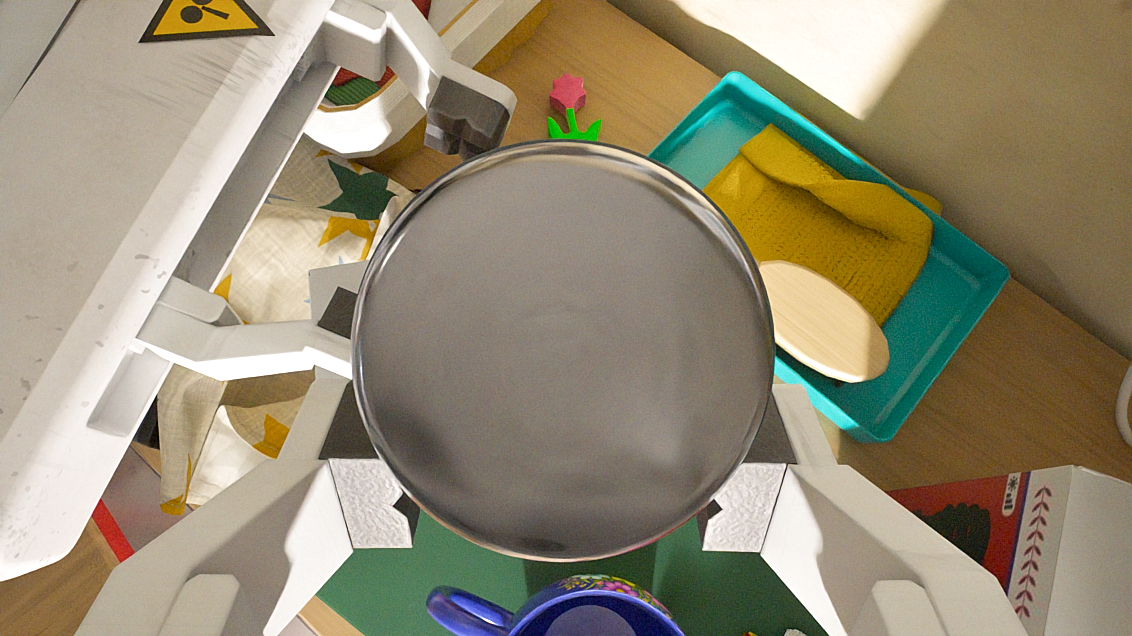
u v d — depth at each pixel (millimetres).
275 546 79
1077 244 425
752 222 465
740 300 67
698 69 512
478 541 72
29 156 124
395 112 416
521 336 69
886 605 66
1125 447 430
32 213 122
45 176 124
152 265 126
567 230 67
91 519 568
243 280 390
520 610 330
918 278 462
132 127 130
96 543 552
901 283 450
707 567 408
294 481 79
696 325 68
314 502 83
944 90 406
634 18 551
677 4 505
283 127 168
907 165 474
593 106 502
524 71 511
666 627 301
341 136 410
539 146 68
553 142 70
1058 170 394
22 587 541
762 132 481
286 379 438
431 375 69
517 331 68
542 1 492
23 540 116
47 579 543
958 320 450
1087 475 239
